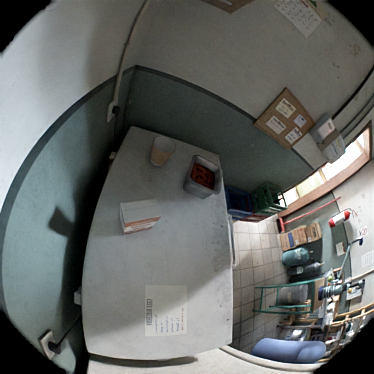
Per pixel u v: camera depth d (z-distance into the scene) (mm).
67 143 245
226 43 394
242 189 1417
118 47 242
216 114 733
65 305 199
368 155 749
